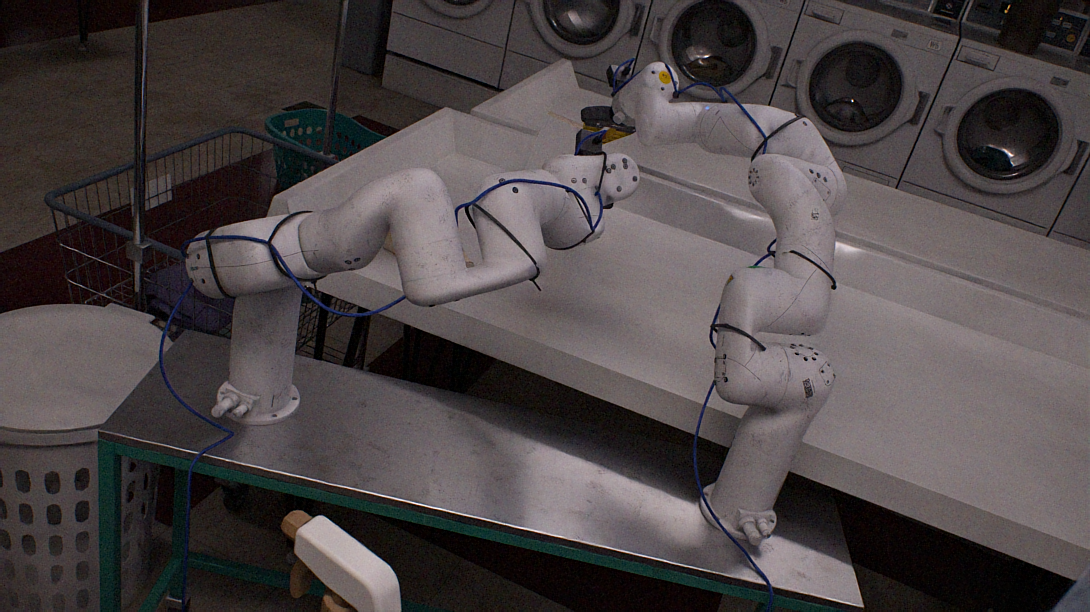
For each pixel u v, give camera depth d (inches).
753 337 52.27
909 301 81.31
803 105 172.59
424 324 64.89
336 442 56.79
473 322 63.67
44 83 166.54
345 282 65.73
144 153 71.02
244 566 72.87
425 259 45.50
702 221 84.85
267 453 54.59
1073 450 66.04
